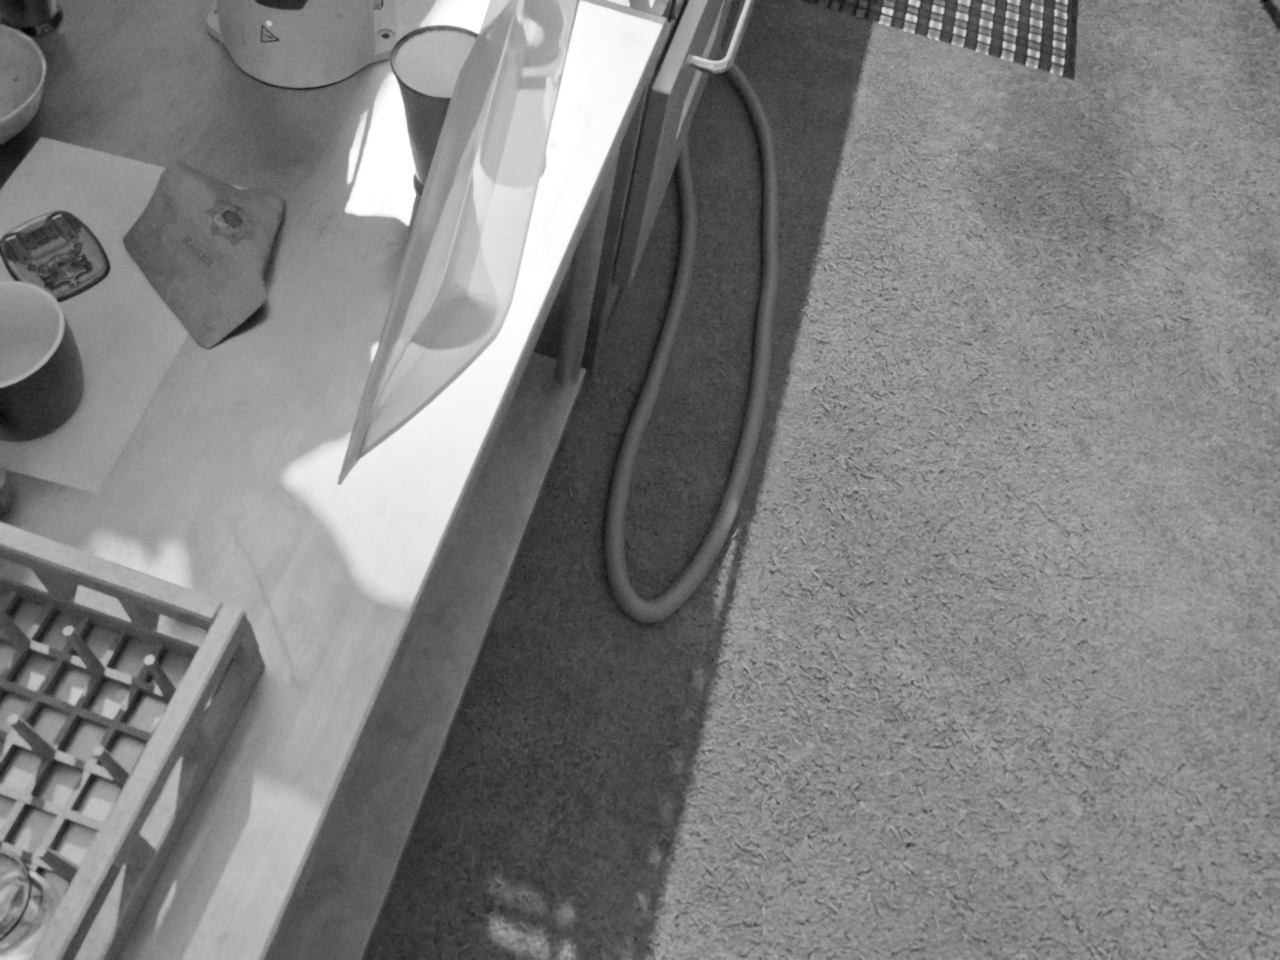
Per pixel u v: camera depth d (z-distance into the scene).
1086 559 1.870
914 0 2.741
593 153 1.071
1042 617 1.800
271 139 1.030
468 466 0.854
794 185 2.318
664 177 1.682
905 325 2.130
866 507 1.881
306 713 0.732
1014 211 2.353
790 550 1.816
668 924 1.469
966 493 1.922
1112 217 2.379
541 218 1.014
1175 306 2.247
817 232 2.246
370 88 1.087
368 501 0.827
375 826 1.318
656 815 1.548
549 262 0.984
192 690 0.638
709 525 1.825
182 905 0.658
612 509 1.788
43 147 0.991
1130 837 1.610
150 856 0.642
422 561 0.804
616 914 1.467
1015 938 1.511
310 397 0.873
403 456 0.852
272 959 0.671
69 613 0.745
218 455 0.834
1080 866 1.577
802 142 2.399
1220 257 2.347
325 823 0.703
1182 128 2.586
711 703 1.650
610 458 1.877
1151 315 2.224
